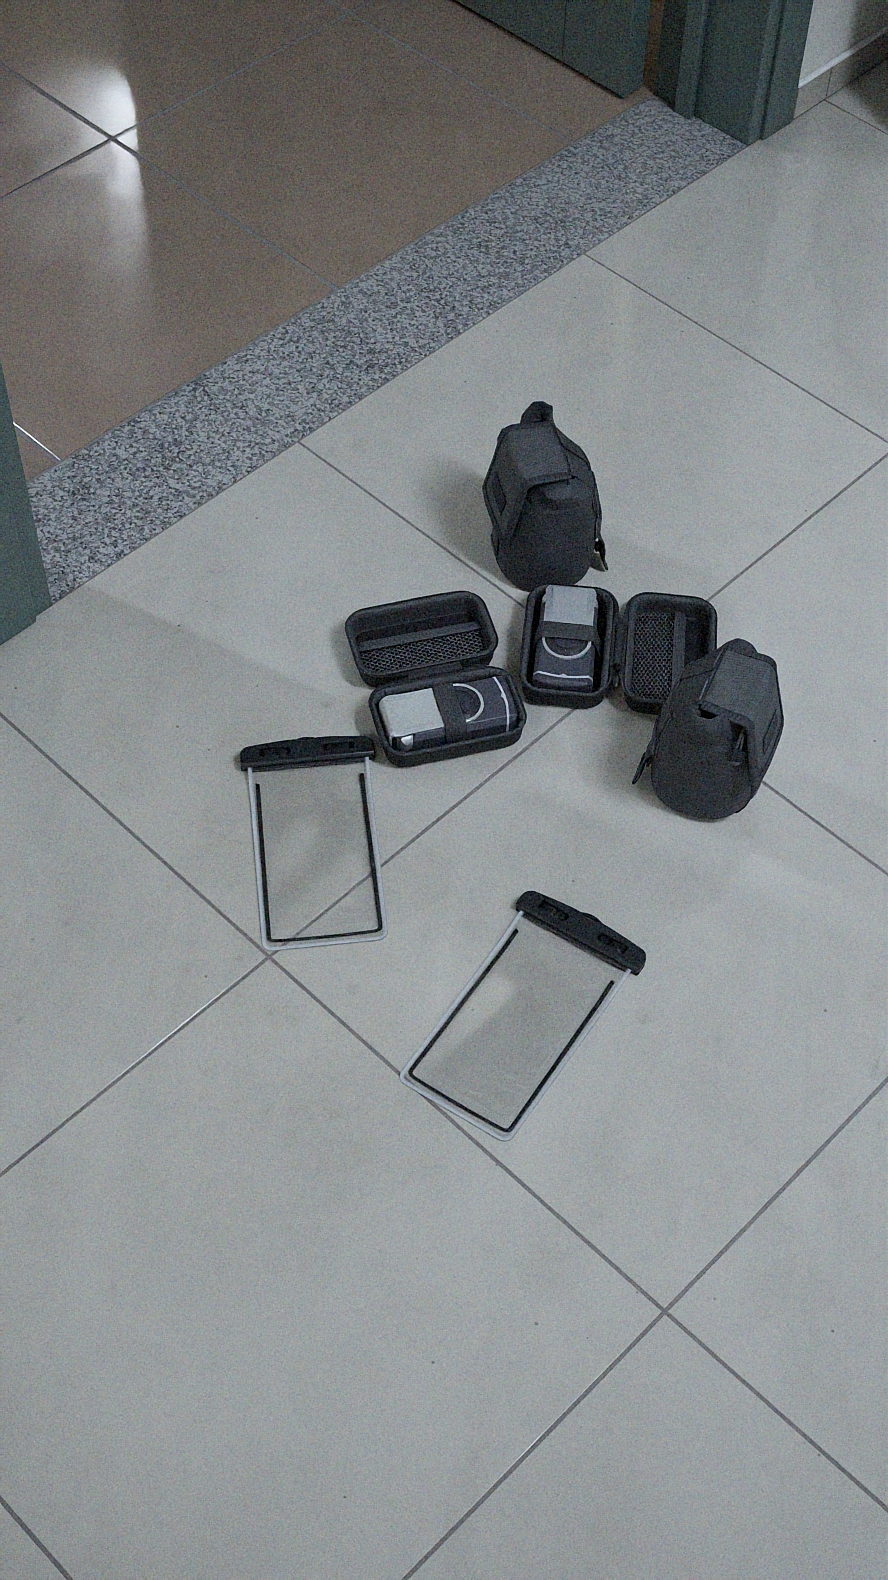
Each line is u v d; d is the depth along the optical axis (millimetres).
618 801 1780
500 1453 1424
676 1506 1403
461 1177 1555
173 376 2109
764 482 2029
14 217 2269
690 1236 1528
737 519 1996
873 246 2267
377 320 2169
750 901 1717
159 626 1895
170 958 1671
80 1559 1372
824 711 1847
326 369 2120
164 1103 1589
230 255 2234
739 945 1690
